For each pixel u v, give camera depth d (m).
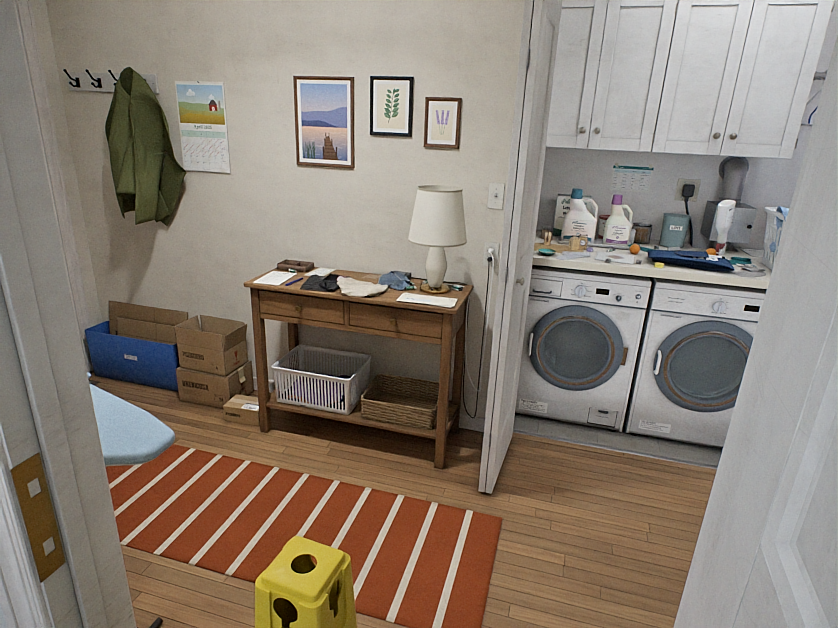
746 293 2.424
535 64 1.730
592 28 2.551
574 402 2.840
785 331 0.331
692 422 2.697
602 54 2.574
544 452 2.650
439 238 2.237
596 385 2.748
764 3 2.341
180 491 2.271
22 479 0.701
